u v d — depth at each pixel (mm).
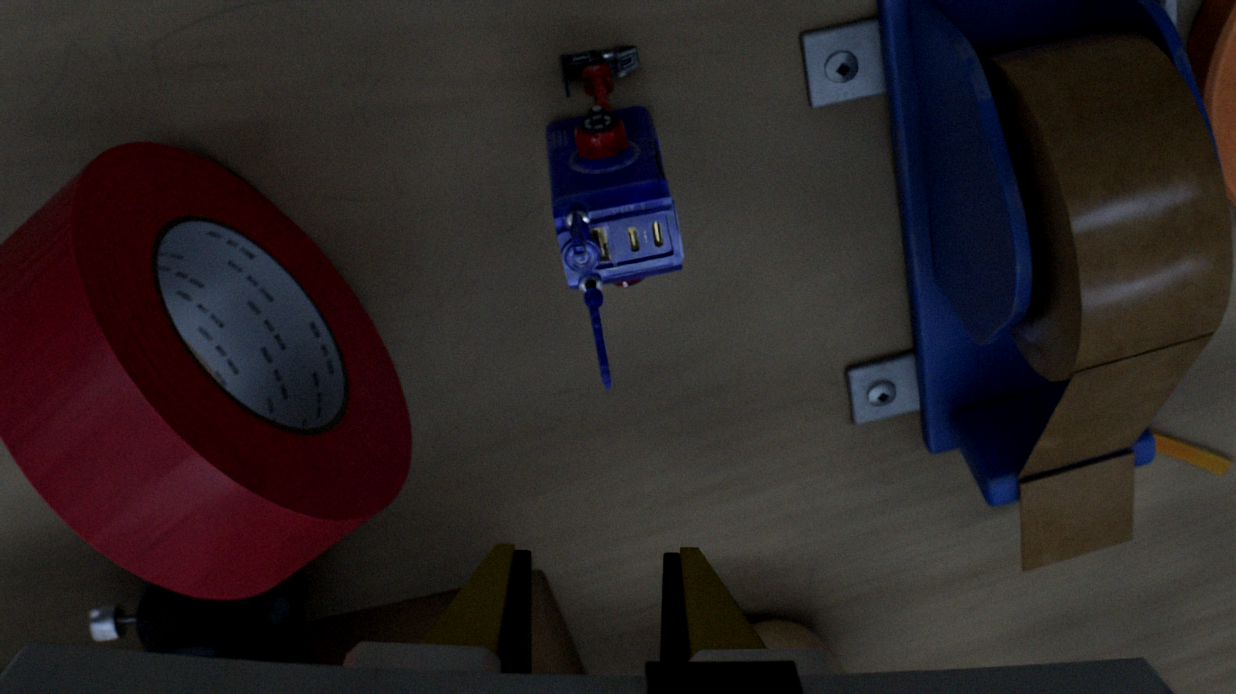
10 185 422
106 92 417
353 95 433
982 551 564
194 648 415
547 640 486
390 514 501
